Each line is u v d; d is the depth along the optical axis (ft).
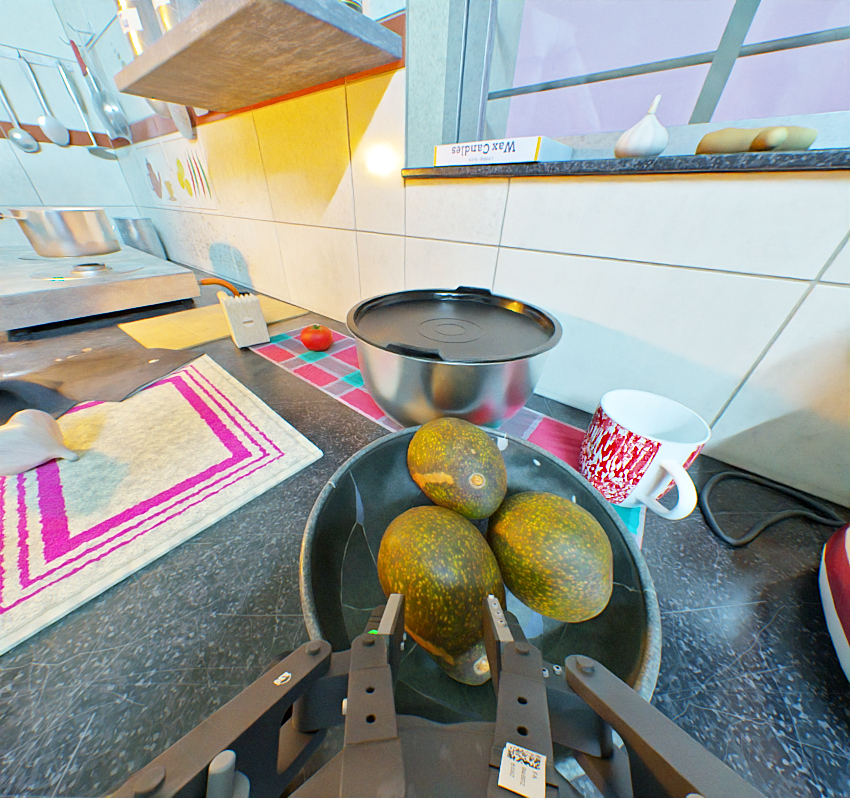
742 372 1.024
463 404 0.945
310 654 0.332
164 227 4.075
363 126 1.557
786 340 0.931
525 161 1.129
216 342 2.007
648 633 0.505
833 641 0.653
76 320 2.291
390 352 0.879
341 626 0.564
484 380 0.897
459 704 0.524
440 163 1.345
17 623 0.675
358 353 1.104
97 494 0.966
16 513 0.904
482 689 0.556
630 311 1.154
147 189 3.901
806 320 0.890
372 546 0.784
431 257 1.615
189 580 0.769
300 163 1.953
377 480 0.877
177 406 1.375
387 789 0.177
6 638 0.652
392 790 0.176
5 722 0.557
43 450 1.010
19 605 0.704
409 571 0.535
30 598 0.717
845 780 0.522
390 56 1.279
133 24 1.608
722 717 0.583
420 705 0.501
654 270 1.062
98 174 4.071
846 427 0.925
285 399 1.462
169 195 3.519
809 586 0.789
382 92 1.422
